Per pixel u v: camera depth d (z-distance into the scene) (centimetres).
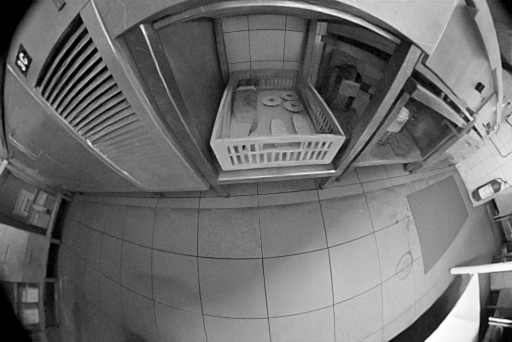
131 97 13.7
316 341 27.3
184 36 22.0
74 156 17.5
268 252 52.0
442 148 39.4
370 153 54.0
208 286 42.5
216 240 53.9
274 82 71.6
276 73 65.8
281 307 38.6
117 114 15.8
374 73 63.6
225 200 63.7
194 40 27.9
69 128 10.1
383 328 23.4
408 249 44.7
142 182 40.3
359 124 31.4
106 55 6.0
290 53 59.7
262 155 50.0
